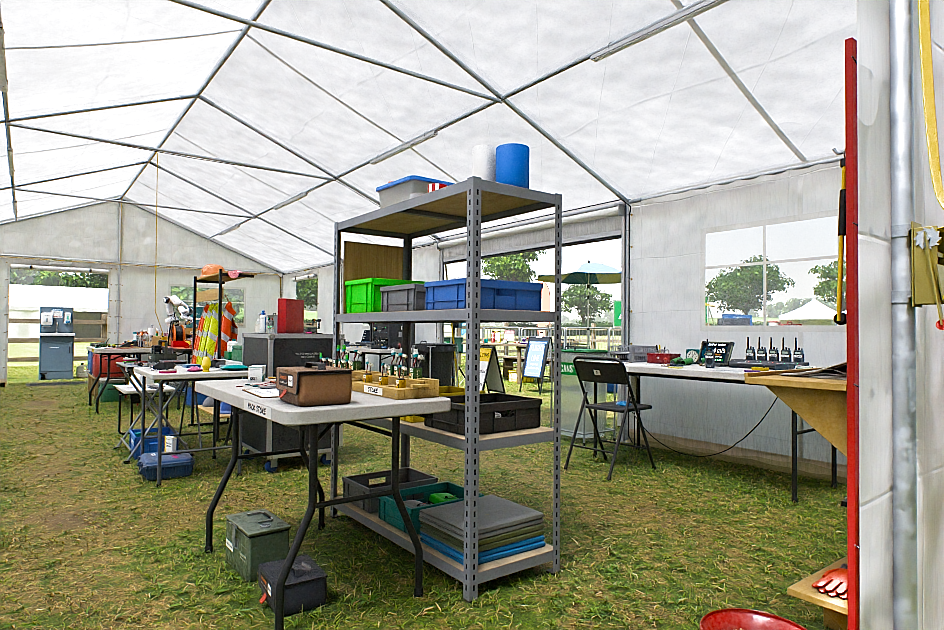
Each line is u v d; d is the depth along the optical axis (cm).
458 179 603.1
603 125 448.6
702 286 475.1
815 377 164.6
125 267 1080.1
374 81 485.7
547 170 535.7
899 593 110.6
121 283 1076.0
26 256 992.4
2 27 340.7
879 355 108.5
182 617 200.5
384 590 223.0
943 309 131.8
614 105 422.5
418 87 476.2
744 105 381.3
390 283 291.3
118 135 670.9
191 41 467.2
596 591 223.9
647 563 251.5
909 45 112.2
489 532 227.0
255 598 215.3
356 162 645.5
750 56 343.4
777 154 418.8
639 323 523.3
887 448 110.6
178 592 216.8
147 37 433.0
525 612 206.6
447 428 233.0
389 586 226.5
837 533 286.0
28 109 512.3
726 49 344.3
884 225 110.9
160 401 365.1
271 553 233.7
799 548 270.6
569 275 999.3
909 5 112.4
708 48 347.7
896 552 111.2
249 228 1021.4
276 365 401.7
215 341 549.3
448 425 232.5
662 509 323.8
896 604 111.0
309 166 694.1
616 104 420.8
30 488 354.5
